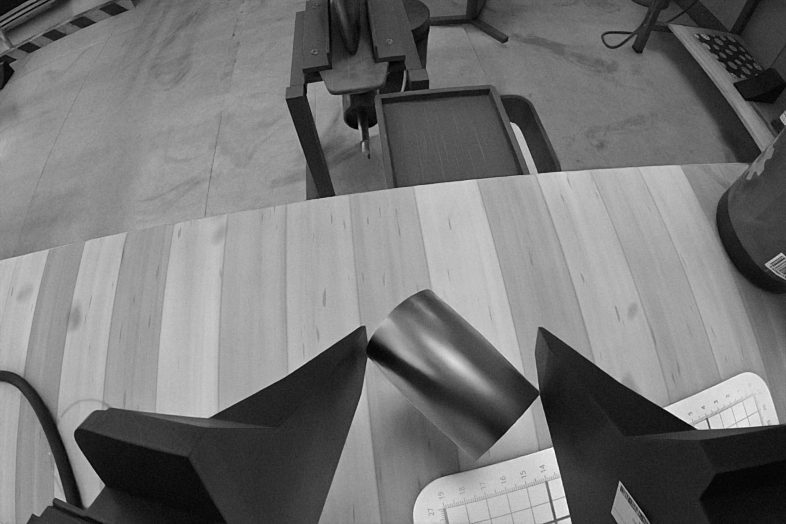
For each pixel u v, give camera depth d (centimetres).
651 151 137.1
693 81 156.4
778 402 16.9
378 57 69.9
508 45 167.2
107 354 20.7
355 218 23.6
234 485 5.9
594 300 20.6
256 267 22.6
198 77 171.2
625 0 189.7
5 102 193.4
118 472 5.6
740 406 16.9
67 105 177.0
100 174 149.1
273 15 190.9
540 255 21.9
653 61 162.5
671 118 145.0
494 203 23.5
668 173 24.0
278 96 158.9
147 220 135.8
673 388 18.1
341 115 150.9
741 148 137.4
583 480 7.9
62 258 23.9
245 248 23.2
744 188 19.2
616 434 6.6
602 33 172.4
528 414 18.3
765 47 136.9
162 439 5.1
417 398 11.0
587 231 22.4
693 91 153.1
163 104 164.8
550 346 10.3
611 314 20.2
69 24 214.3
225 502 5.6
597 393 7.8
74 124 167.9
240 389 19.6
